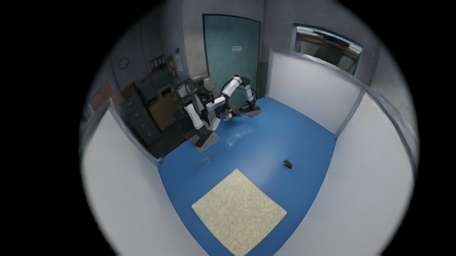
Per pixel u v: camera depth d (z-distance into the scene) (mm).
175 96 1995
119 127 287
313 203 549
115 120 245
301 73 856
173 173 669
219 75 1193
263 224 498
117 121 262
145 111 1430
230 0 343
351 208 202
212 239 428
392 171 84
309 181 661
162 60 1222
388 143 132
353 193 242
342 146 650
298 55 707
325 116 952
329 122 950
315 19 417
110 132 188
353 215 169
